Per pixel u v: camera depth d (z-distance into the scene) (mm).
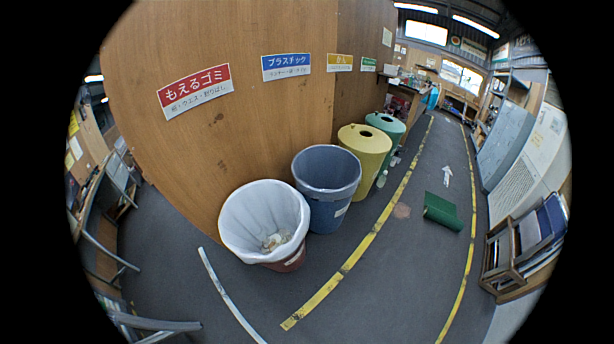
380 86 1165
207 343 302
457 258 694
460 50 2097
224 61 314
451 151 1724
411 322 463
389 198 1138
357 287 679
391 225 964
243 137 526
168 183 349
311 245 876
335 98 812
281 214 734
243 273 710
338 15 454
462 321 322
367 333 466
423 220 971
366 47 733
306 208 525
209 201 527
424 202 1092
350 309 586
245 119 492
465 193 1139
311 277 729
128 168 1263
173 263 633
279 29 359
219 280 647
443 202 1078
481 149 1436
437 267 688
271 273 733
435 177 1315
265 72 437
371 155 745
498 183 900
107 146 655
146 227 760
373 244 871
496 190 884
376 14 582
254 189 587
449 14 1223
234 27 257
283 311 573
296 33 411
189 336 284
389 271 731
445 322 380
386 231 933
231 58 324
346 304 609
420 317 471
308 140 838
